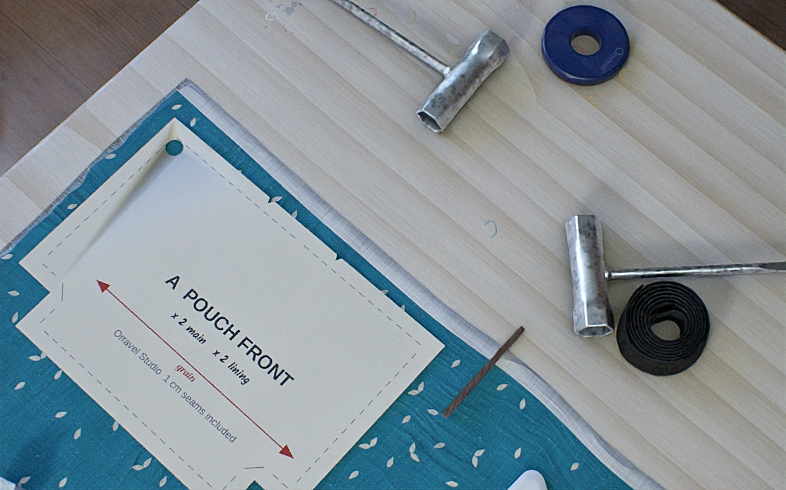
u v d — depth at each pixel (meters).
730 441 0.792
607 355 0.812
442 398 0.801
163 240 0.837
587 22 0.886
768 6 1.957
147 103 0.875
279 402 0.798
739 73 0.884
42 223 0.842
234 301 0.822
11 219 0.844
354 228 0.842
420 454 0.788
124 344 0.811
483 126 0.869
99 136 0.866
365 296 0.823
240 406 0.797
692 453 0.790
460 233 0.841
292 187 0.852
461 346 0.813
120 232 0.838
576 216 0.823
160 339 0.812
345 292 0.824
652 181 0.855
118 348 0.810
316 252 0.834
